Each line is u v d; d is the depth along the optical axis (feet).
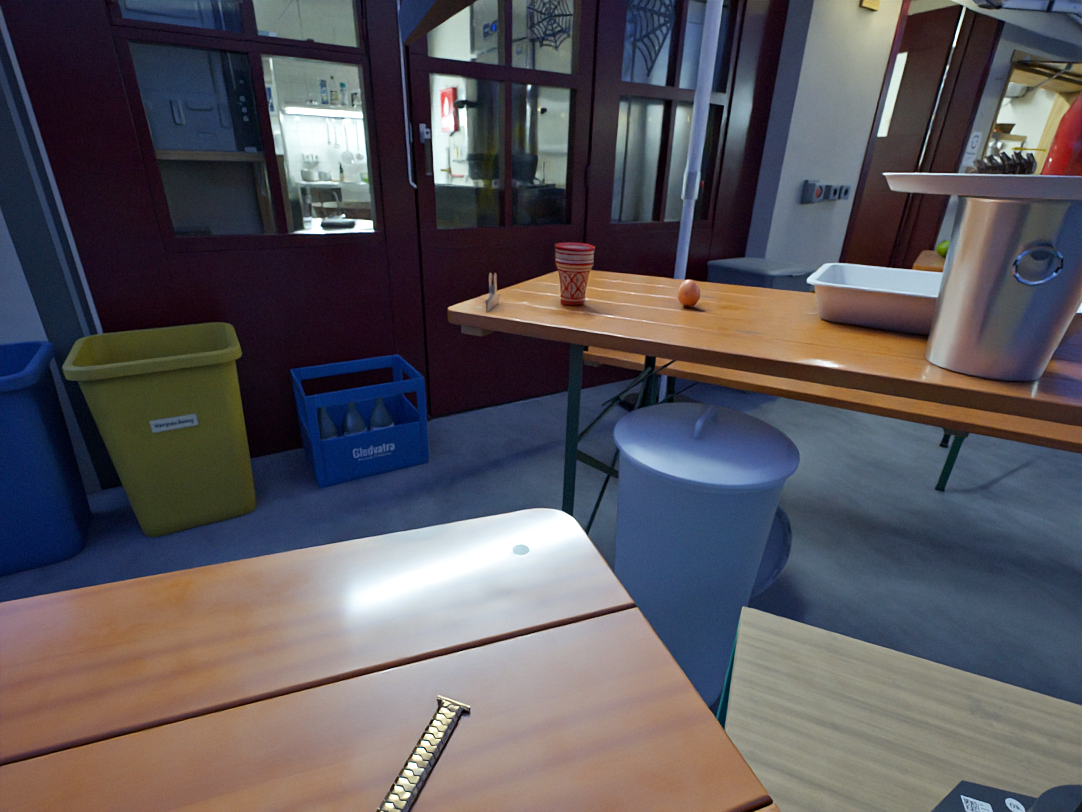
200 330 5.700
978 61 11.033
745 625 1.920
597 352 5.990
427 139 6.375
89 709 0.902
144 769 0.815
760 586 4.742
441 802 0.782
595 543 5.393
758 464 2.897
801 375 2.676
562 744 0.864
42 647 1.014
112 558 5.038
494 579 1.208
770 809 0.783
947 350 2.586
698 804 0.787
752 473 2.834
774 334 3.125
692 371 5.484
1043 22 10.340
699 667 3.472
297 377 6.536
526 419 8.033
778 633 1.890
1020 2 9.349
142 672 0.969
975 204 2.361
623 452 3.111
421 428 6.547
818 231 10.198
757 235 9.741
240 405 5.295
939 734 1.560
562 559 1.275
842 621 4.521
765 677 1.723
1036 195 1.966
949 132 11.675
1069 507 6.189
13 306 5.134
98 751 0.839
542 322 3.254
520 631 1.076
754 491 2.858
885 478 6.690
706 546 3.021
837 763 1.476
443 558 1.269
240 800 0.779
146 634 1.047
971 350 2.494
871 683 1.712
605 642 1.053
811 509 6.030
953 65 11.390
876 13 8.905
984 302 2.401
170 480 5.168
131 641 1.031
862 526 5.758
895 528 5.739
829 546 5.434
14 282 5.077
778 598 4.749
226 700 0.922
